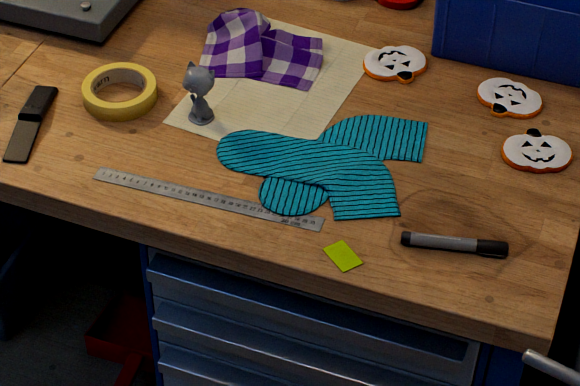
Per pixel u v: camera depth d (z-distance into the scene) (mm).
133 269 2274
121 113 1493
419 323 1293
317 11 1710
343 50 1632
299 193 1399
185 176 1424
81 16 1606
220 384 1557
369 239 1345
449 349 1347
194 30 1667
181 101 1537
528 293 1282
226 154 1452
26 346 2116
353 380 1437
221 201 1389
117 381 1991
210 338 1489
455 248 1324
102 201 1387
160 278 1439
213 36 1651
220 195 1397
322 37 1656
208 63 1603
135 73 1551
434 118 1519
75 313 2182
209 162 1444
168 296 1519
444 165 1447
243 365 1564
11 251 2299
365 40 1654
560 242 1344
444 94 1559
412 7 1723
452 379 1414
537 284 1292
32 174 1422
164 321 1506
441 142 1481
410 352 1353
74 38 1649
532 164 1436
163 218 1366
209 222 1362
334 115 1520
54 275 2257
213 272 1437
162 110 1523
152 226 1356
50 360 2092
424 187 1415
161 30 1666
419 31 1674
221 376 1564
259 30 1593
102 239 2336
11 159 1437
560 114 1531
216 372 1569
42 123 1500
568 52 1538
